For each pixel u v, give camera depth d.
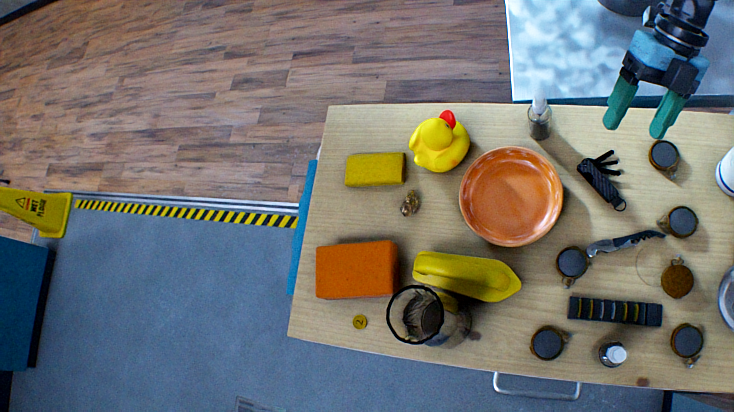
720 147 0.607
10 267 2.044
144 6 2.702
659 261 0.604
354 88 1.945
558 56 0.767
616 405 1.306
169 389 1.874
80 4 3.077
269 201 1.939
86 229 2.322
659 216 0.619
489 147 0.738
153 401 1.888
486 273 0.608
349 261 0.720
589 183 0.666
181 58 2.401
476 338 0.668
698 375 0.544
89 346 2.105
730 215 0.580
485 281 0.607
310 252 0.797
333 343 0.741
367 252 0.714
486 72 1.758
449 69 1.816
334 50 2.038
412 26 1.932
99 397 2.004
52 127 2.726
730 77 0.650
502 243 0.665
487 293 0.646
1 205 2.069
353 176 0.784
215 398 1.787
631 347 0.589
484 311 0.675
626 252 0.625
